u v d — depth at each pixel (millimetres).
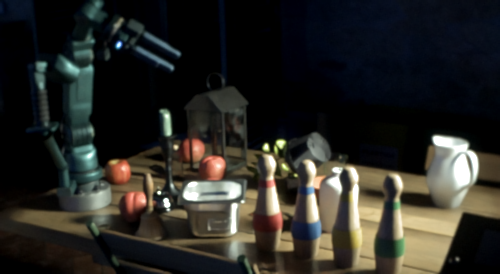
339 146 3751
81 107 1889
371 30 4039
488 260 1338
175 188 2051
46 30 4559
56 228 1874
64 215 1960
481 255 1349
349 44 4151
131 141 5409
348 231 1545
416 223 1813
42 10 4489
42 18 4464
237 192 1829
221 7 3702
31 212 1995
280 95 6985
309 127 4089
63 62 1490
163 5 5462
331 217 1752
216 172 2116
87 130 1930
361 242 1573
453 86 3905
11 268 3509
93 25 1630
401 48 3986
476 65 3775
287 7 4269
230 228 1752
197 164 2287
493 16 3619
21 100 5316
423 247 1675
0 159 5349
